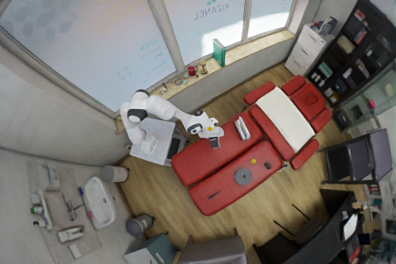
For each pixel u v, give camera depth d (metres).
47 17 0.273
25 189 0.517
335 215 0.873
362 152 1.001
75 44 0.584
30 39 0.277
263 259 1.127
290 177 1.722
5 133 0.368
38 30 0.285
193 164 1.324
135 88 1.342
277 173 1.770
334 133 1.739
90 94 1.029
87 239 0.879
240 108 2.083
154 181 1.978
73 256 0.591
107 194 1.177
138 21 0.747
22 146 0.588
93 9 0.467
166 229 1.771
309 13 1.091
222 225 1.697
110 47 0.801
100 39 0.691
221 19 1.076
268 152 1.255
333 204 1.282
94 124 1.129
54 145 0.919
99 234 1.073
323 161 1.676
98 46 0.727
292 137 1.230
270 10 1.131
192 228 1.736
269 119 1.331
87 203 1.154
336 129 1.746
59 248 0.523
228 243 1.229
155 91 1.498
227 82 1.902
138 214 1.875
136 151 1.341
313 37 1.222
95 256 0.810
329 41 1.099
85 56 0.717
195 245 1.350
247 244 1.563
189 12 0.877
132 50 0.947
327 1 0.747
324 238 0.825
